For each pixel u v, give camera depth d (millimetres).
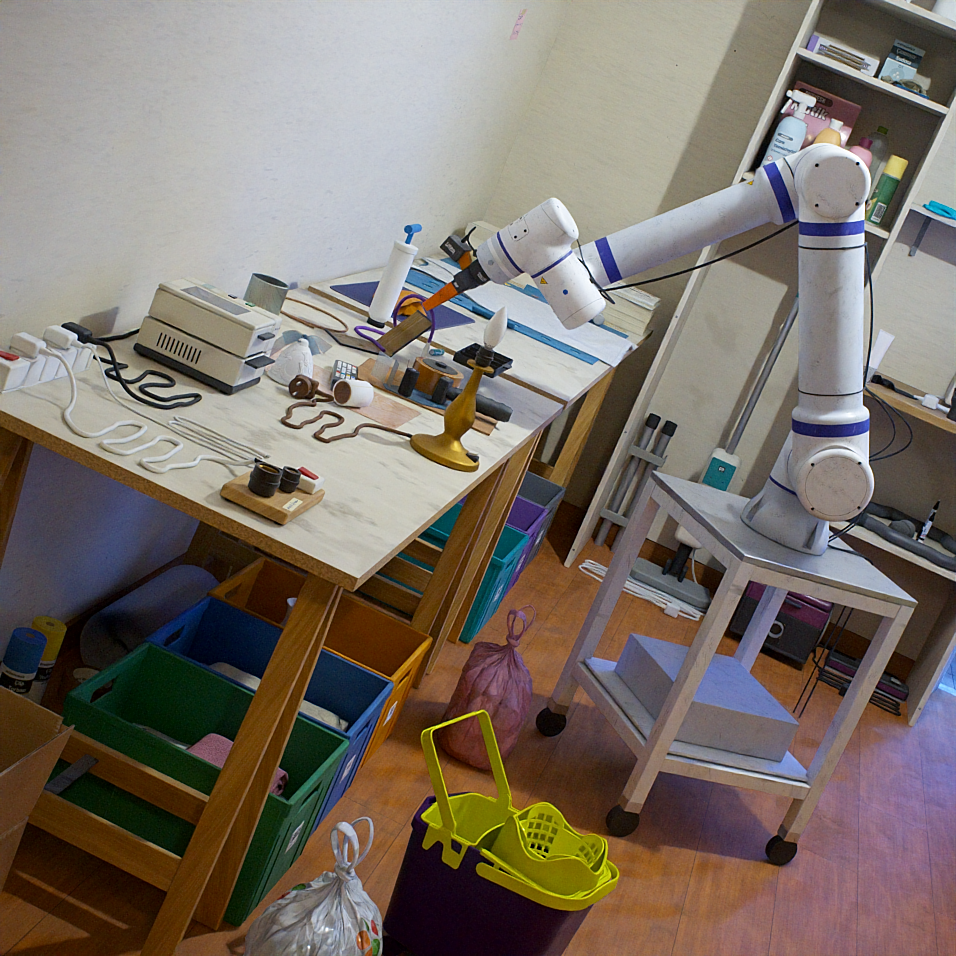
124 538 3606
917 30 5357
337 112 3721
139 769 2738
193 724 3132
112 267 2905
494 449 3274
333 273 4265
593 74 5609
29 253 2577
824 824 4269
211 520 2360
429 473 2944
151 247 3034
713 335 5658
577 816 3754
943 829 4563
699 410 5712
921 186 5452
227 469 2541
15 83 2308
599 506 5570
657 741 3665
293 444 2791
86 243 2759
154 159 2874
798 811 3879
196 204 3153
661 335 5711
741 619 5367
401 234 4765
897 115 5414
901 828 4450
